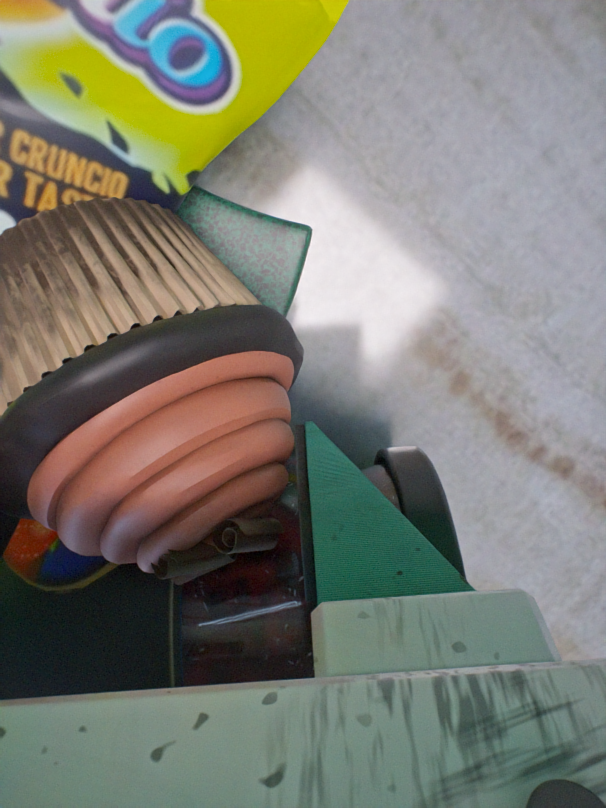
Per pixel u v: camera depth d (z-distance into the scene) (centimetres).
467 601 7.0
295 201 17.3
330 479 9.9
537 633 6.6
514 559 20.3
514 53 16.4
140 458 8.7
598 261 17.9
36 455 9.0
